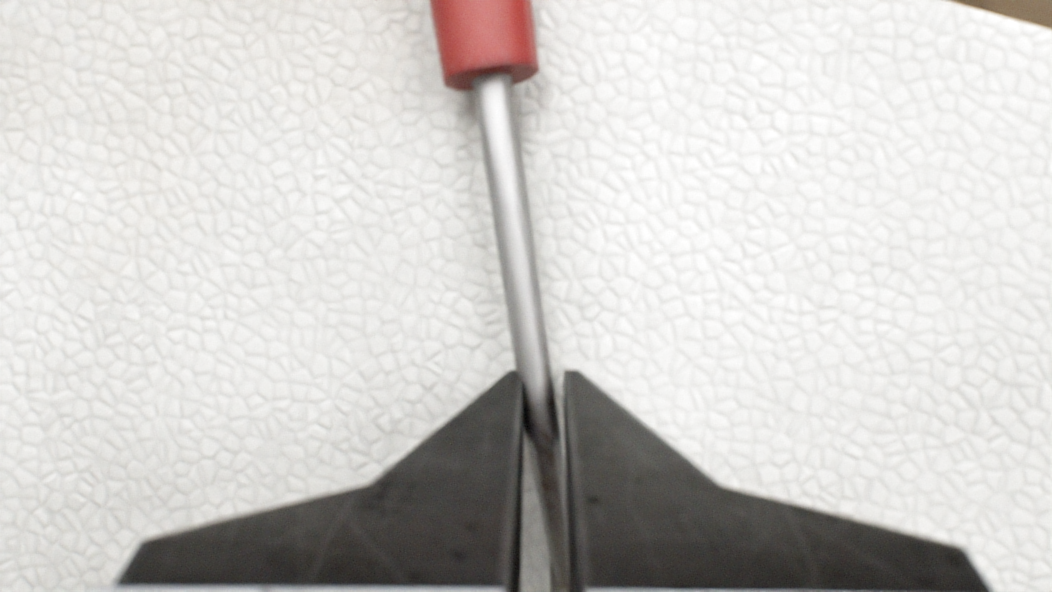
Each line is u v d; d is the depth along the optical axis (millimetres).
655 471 91
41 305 140
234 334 138
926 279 129
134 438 140
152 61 136
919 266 129
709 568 73
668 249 132
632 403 133
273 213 136
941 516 130
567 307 133
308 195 135
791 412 131
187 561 75
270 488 138
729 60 129
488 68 117
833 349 130
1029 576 130
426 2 133
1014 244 128
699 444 133
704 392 132
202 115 136
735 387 132
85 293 139
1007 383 129
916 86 128
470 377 135
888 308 129
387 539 77
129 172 138
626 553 75
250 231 137
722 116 130
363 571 73
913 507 131
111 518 141
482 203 133
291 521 81
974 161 127
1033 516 129
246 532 79
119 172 138
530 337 122
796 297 130
